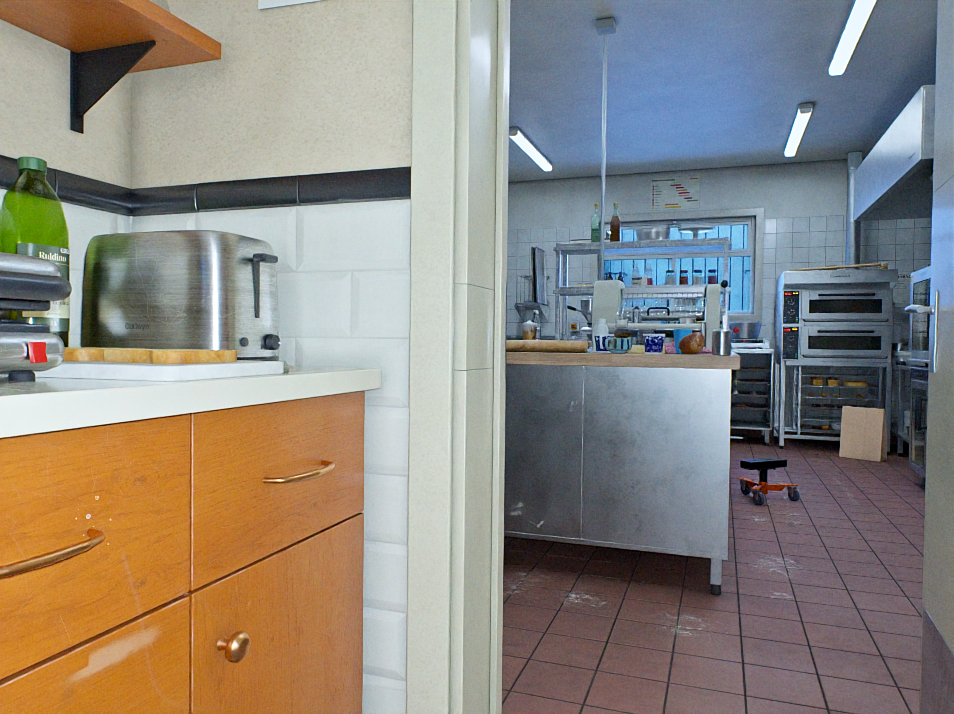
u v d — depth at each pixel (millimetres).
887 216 5889
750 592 2626
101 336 978
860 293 5961
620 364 2664
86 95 1094
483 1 1052
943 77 1621
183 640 699
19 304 648
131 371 684
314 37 1085
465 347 1008
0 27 989
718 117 5515
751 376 6982
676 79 4732
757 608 2468
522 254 7800
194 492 710
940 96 1646
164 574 673
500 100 1118
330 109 1077
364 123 1058
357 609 1038
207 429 726
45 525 553
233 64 1136
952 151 1530
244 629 789
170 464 678
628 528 2686
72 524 576
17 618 532
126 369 686
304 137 1094
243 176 1133
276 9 1107
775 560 3019
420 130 1011
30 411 510
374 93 1052
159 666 669
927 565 1679
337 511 978
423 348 1015
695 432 2598
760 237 6966
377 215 1053
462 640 1018
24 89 1025
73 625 579
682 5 3695
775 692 1873
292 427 871
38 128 1047
